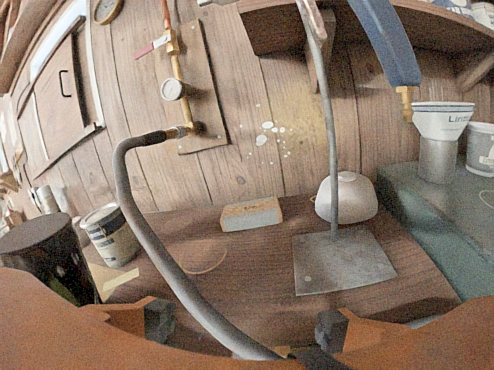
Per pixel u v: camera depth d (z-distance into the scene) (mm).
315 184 383
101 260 283
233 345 78
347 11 136
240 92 332
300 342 114
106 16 260
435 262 150
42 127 442
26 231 91
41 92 375
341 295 146
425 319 74
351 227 234
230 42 291
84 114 417
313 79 277
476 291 67
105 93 369
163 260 109
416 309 94
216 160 399
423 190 195
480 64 106
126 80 349
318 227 262
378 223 224
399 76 82
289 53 284
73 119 400
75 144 431
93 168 480
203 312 91
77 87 361
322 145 347
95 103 385
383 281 139
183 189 445
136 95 363
